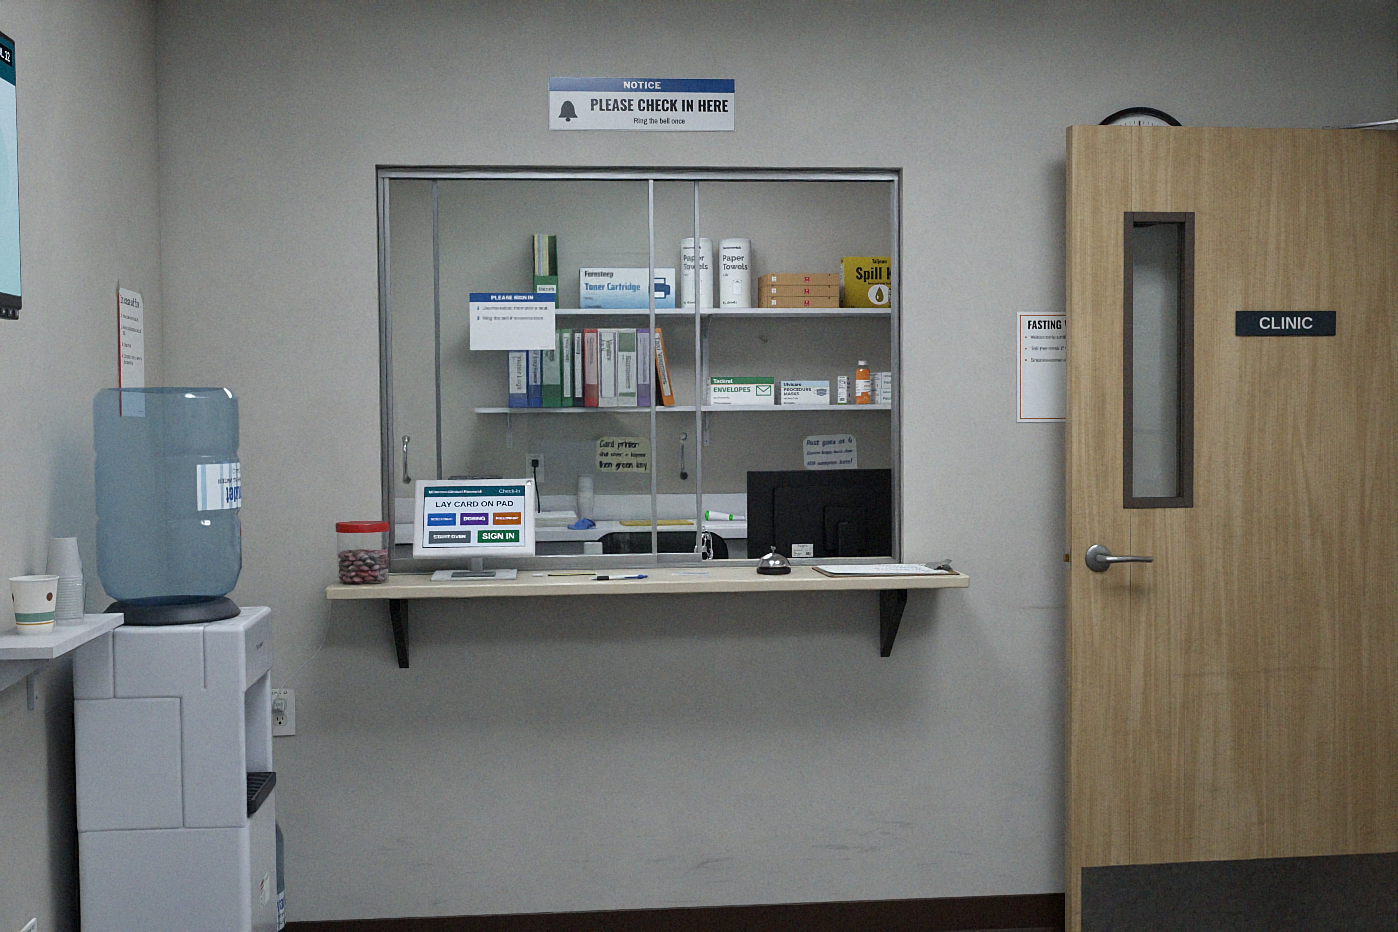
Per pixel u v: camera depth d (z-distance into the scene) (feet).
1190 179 12.914
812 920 13.441
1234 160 12.957
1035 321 13.414
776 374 21.234
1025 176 13.366
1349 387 13.167
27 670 8.476
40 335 9.711
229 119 12.746
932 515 13.411
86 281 10.687
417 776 13.099
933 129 13.278
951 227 13.326
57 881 9.910
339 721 13.022
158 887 9.792
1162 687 13.058
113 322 11.334
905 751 13.472
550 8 12.945
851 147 13.220
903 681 13.446
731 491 21.242
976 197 13.335
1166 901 13.133
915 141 13.268
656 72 13.045
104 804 9.742
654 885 13.319
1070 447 12.904
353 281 12.888
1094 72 13.385
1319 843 13.296
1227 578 13.094
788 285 20.344
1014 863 13.601
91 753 9.722
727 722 13.321
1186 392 12.976
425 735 13.091
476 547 12.692
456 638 13.082
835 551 14.640
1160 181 12.881
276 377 12.862
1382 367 13.199
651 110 13.044
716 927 13.366
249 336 12.829
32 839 9.448
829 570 12.816
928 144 13.279
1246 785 13.189
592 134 13.018
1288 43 13.530
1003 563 13.485
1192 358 12.971
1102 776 13.021
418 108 12.880
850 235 21.250
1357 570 13.242
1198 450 13.016
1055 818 13.619
